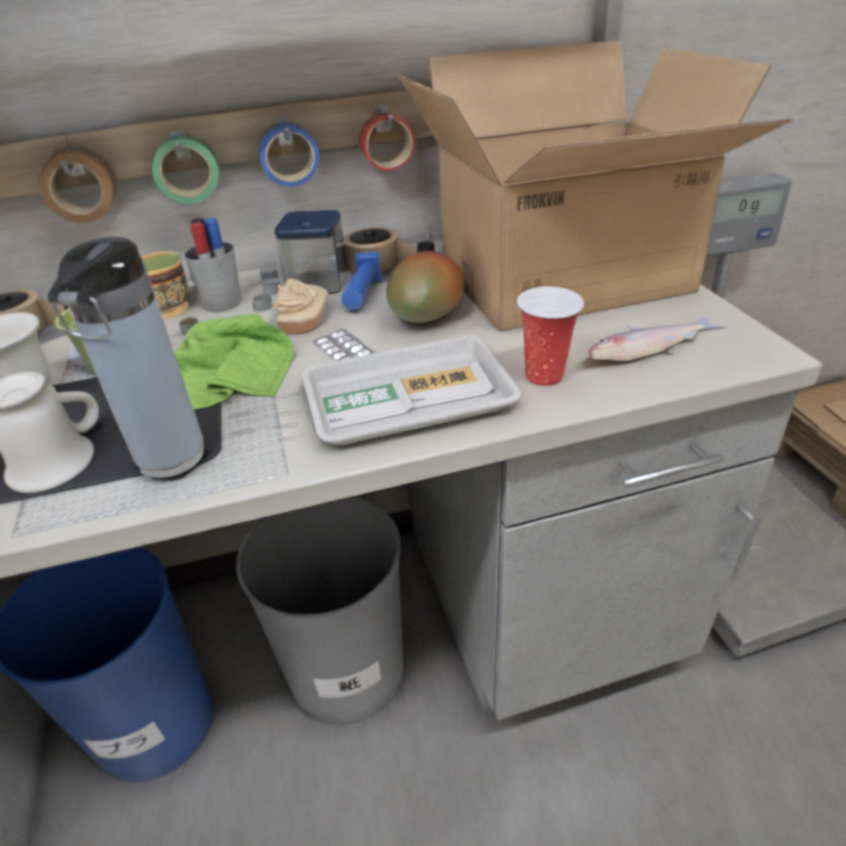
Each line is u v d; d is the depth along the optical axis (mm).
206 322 952
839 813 1082
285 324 952
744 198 1300
